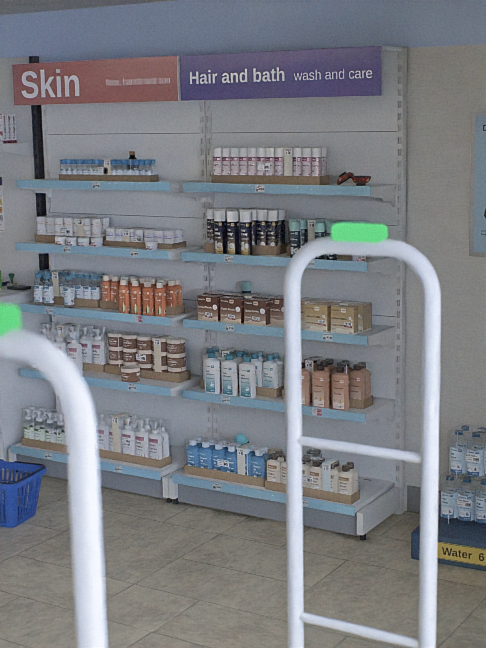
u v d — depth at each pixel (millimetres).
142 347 5559
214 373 5224
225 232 5115
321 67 4771
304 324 5033
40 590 4406
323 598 4287
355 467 5248
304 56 4803
